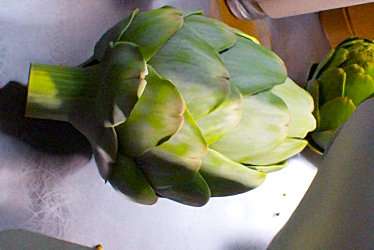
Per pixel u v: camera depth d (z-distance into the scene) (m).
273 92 0.225
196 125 0.190
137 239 0.266
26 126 0.222
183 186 0.208
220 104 0.191
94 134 0.206
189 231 0.300
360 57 0.367
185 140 0.192
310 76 0.423
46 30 0.236
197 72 0.192
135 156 0.197
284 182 0.397
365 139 0.071
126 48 0.196
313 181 0.069
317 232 0.055
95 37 0.261
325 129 0.388
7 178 0.211
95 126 0.205
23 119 0.221
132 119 0.190
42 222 0.222
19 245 0.075
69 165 0.238
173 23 0.197
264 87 0.208
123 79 0.190
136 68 0.190
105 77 0.199
